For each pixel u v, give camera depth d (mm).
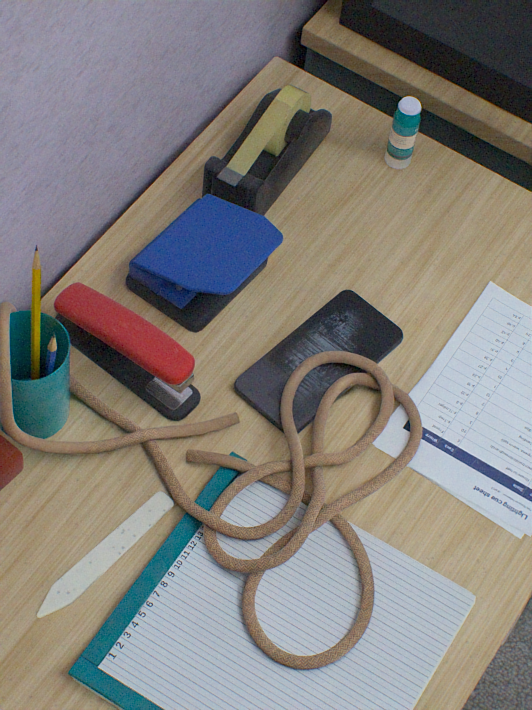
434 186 1444
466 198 1439
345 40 1545
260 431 1276
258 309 1347
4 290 1310
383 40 1534
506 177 1546
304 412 1280
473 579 1215
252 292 1357
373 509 1243
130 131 1367
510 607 1203
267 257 1366
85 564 1191
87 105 1266
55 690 1135
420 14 1510
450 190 1443
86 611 1173
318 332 1327
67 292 1288
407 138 1417
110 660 1146
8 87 1136
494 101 1504
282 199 1420
